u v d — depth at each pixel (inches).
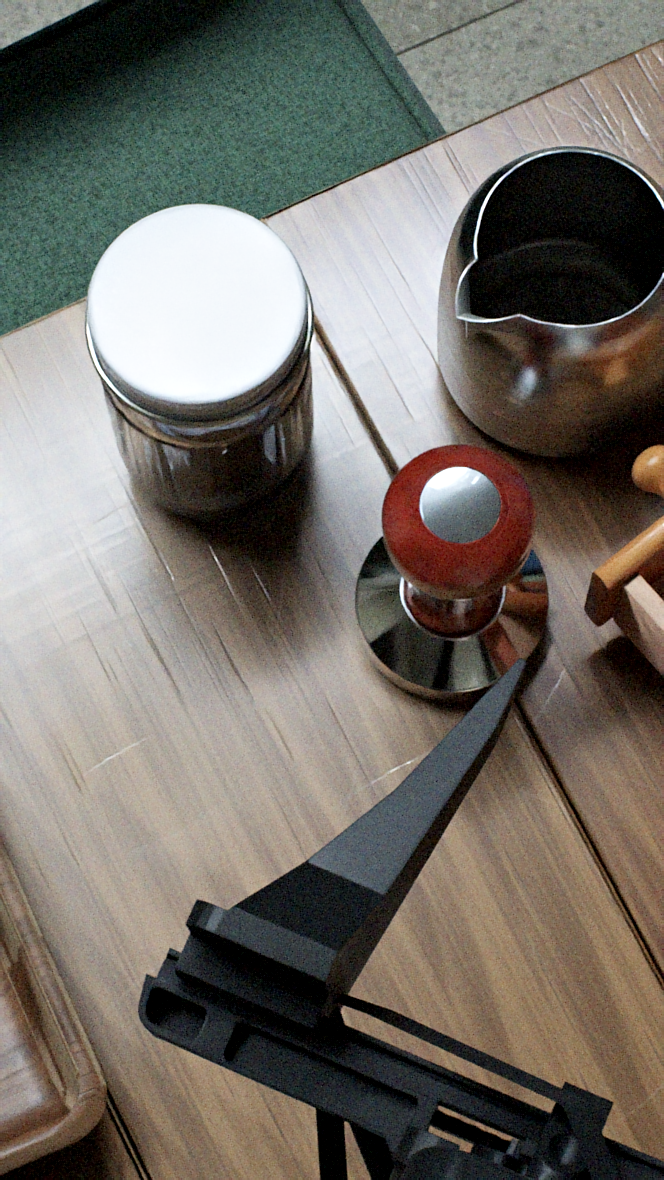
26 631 33.48
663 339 31.58
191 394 29.74
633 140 35.37
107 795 32.85
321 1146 21.67
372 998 32.07
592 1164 19.95
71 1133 30.40
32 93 47.44
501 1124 20.87
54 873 32.57
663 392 33.24
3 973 31.86
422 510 29.90
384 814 21.17
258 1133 31.61
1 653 33.40
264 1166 31.50
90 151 47.05
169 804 32.81
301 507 33.91
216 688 33.23
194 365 29.84
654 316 31.16
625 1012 31.98
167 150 47.03
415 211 35.10
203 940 20.97
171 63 47.58
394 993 32.09
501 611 32.56
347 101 47.39
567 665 33.27
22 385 34.45
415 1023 21.37
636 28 69.04
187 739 33.04
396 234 35.01
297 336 29.94
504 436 33.50
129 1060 31.89
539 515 33.85
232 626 33.46
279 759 32.96
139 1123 31.67
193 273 30.17
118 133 47.15
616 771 32.86
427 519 29.87
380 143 47.09
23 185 46.80
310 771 32.91
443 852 32.59
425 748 32.97
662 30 69.01
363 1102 21.09
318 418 34.26
